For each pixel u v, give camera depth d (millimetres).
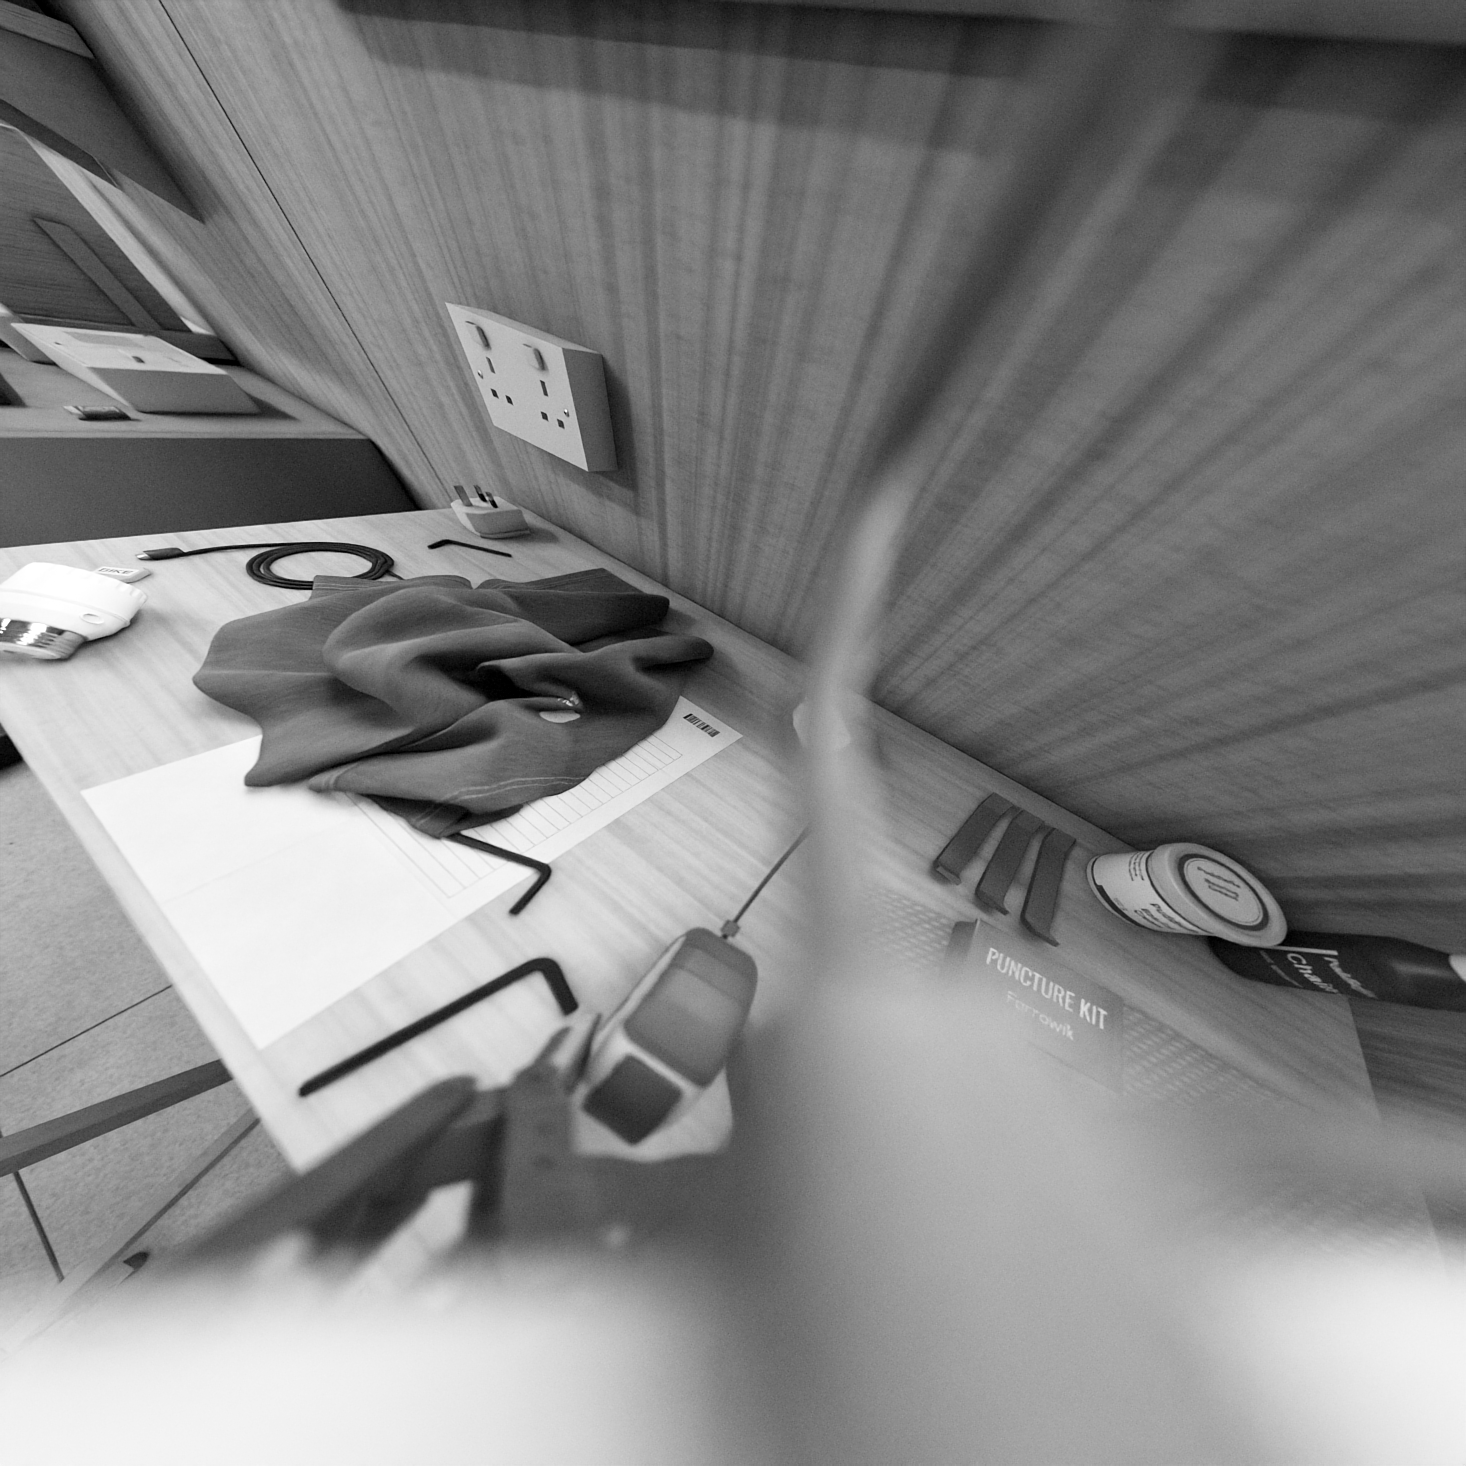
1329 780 195
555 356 252
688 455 279
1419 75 88
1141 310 130
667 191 179
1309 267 109
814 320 182
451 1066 149
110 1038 630
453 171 230
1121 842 299
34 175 504
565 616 300
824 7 124
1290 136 99
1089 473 166
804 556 284
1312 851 225
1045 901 247
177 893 167
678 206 181
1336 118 95
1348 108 94
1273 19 89
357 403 540
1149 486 158
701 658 346
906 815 274
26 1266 494
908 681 314
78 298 577
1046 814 303
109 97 363
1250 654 178
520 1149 67
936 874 248
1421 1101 319
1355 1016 295
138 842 176
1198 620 180
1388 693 161
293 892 175
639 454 306
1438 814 180
